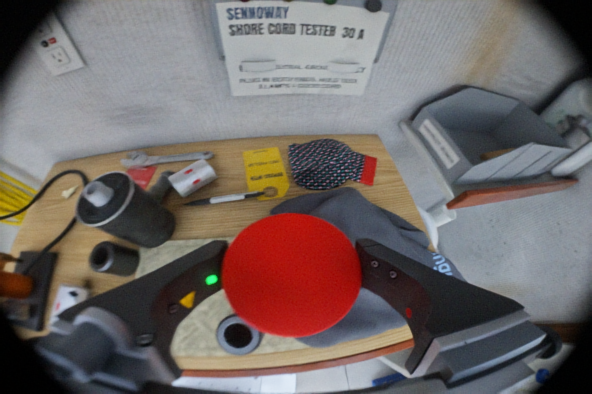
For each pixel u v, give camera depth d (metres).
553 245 0.404
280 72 0.231
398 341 0.209
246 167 0.355
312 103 0.347
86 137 0.309
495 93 0.302
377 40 0.198
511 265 0.551
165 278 0.071
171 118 0.325
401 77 0.304
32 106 0.206
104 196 0.166
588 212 0.304
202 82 0.275
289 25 0.176
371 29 0.184
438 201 0.947
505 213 0.588
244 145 0.389
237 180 0.339
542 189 0.307
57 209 0.273
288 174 0.353
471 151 0.359
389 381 0.649
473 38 0.224
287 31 0.182
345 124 0.405
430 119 0.327
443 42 0.238
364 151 0.401
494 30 0.204
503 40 0.217
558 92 0.306
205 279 0.090
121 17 0.154
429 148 0.341
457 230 0.835
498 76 0.289
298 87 0.255
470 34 0.218
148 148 0.373
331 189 0.341
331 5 0.158
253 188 0.330
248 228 0.109
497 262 0.613
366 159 0.382
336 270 0.102
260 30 0.177
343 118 0.389
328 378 0.662
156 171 0.340
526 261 0.493
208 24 0.196
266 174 0.349
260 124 0.378
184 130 0.358
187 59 0.235
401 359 0.543
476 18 0.192
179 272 0.077
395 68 0.287
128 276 0.231
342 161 0.356
